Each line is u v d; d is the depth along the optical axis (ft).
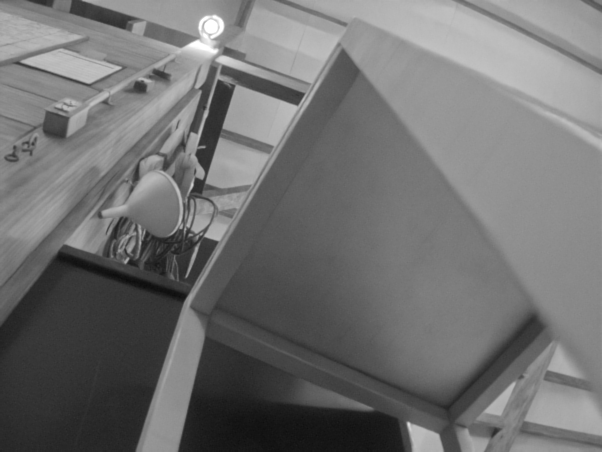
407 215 1.945
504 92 0.441
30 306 2.139
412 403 2.283
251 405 2.130
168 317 2.445
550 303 0.272
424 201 1.919
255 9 13.415
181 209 3.476
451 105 0.541
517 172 0.366
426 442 15.834
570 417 16.415
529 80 14.540
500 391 2.222
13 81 3.698
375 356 2.248
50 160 2.787
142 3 13.052
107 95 3.902
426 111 0.604
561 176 0.315
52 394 1.785
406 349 2.231
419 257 2.025
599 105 14.915
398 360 2.259
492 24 14.182
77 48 5.238
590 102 14.865
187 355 1.776
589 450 16.772
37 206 2.394
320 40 13.724
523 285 0.304
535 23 14.320
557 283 0.275
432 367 2.280
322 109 1.666
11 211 2.213
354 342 2.212
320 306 2.127
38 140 2.953
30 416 1.659
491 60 14.327
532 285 0.294
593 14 14.487
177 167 4.235
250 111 13.787
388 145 1.824
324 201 1.920
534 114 0.379
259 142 13.770
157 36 8.627
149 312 2.424
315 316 2.150
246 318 2.155
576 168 0.304
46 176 2.613
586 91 14.800
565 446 16.586
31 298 2.185
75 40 5.356
